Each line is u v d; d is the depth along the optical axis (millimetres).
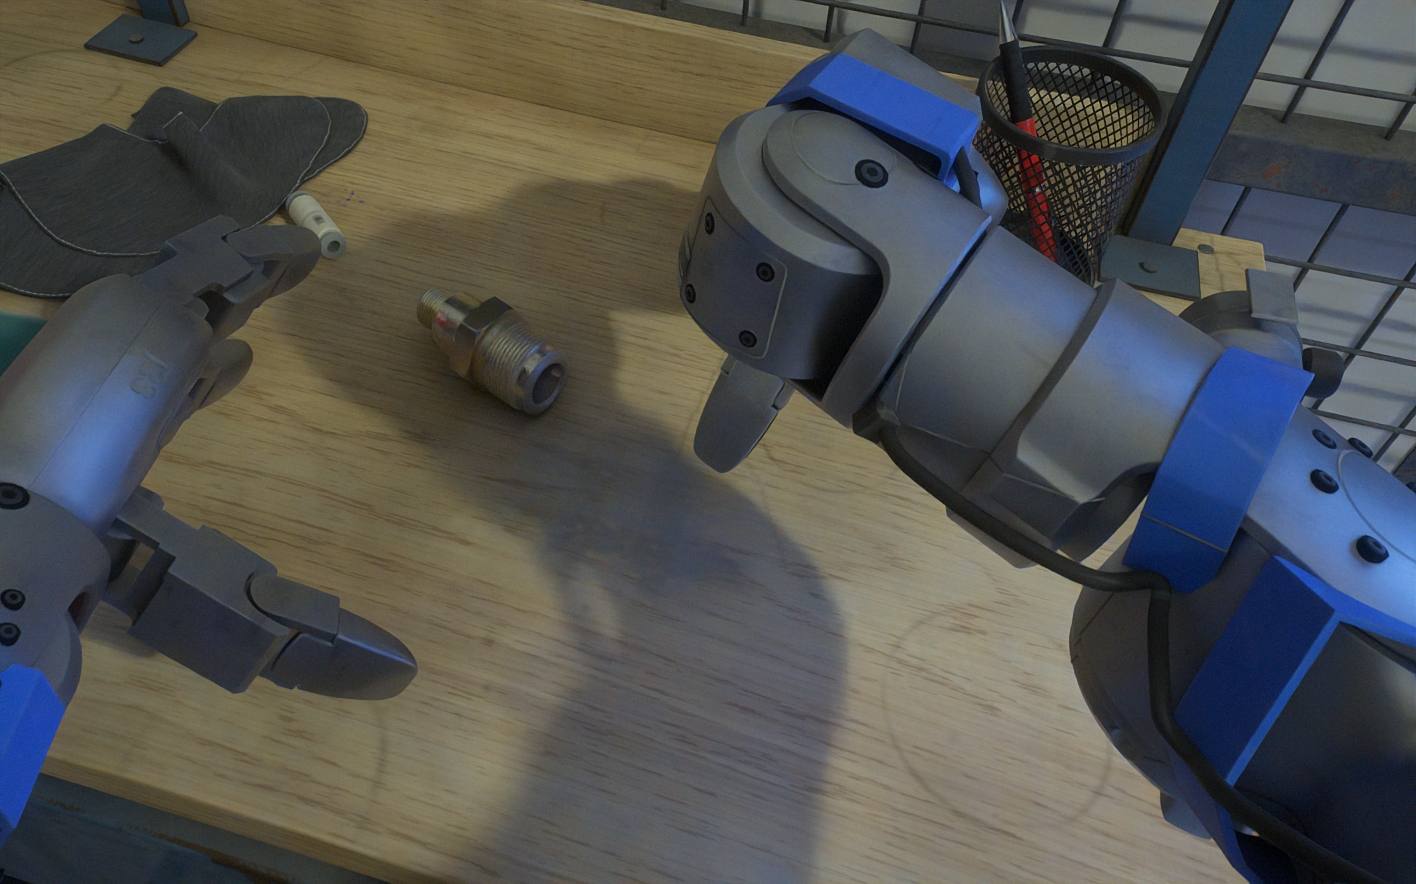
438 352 486
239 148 568
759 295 246
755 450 457
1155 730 229
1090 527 234
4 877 1219
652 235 549
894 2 614
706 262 254
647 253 540
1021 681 391
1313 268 614
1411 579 203
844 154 241
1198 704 213
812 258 235
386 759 360
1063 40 566
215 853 364
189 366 303
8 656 226
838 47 278
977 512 232
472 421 460
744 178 240
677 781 359
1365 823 198
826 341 255
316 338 488
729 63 568
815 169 238
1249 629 205
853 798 359
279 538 416
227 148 566
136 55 624
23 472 260
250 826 353
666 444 457
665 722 373
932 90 273
